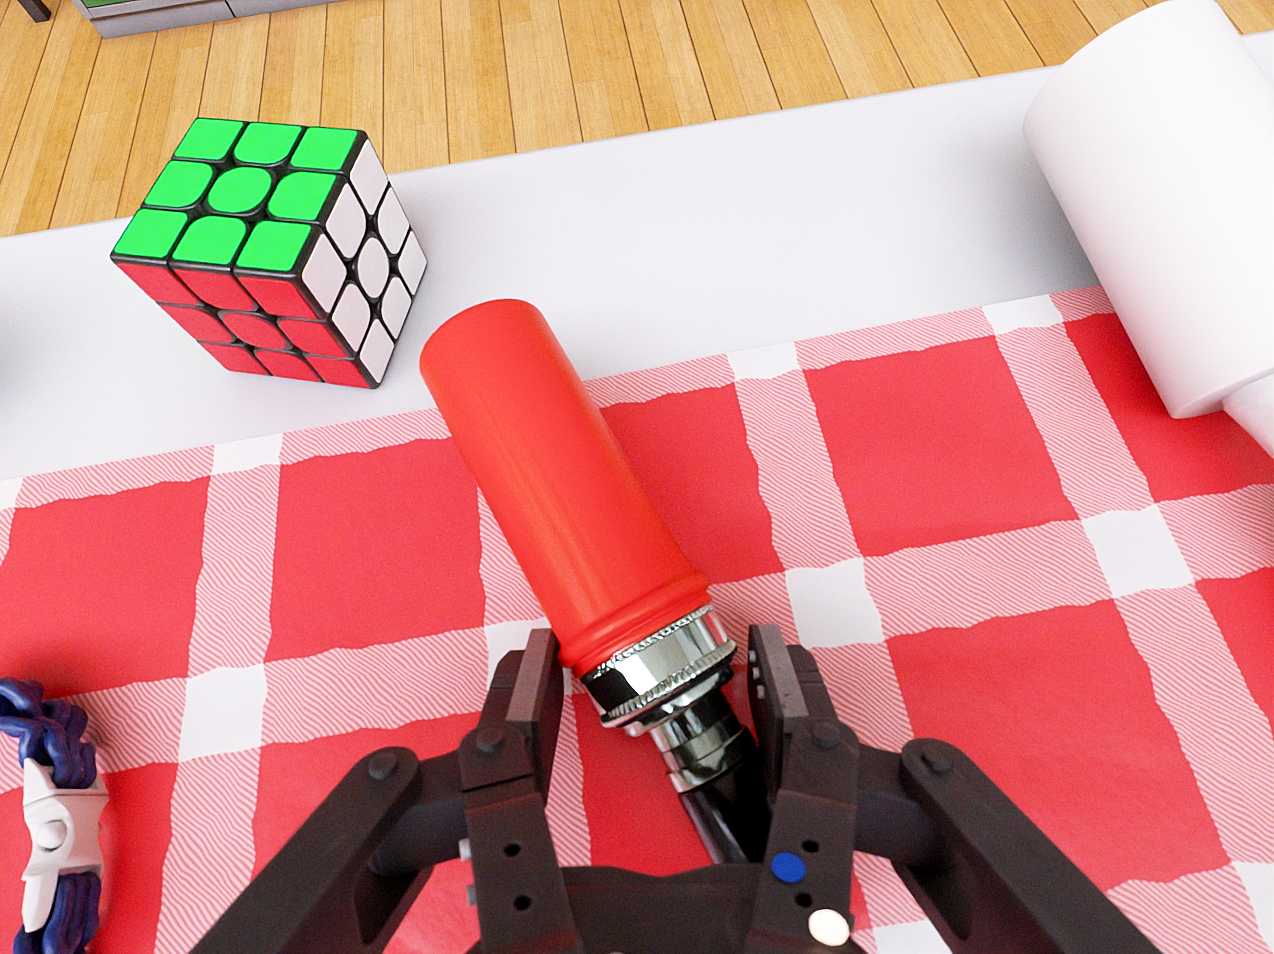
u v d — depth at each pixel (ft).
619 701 0.501
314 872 0.348
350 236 0.660
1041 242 0.784
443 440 0.721
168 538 0.694
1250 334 0.546
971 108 0.880
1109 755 0.559
